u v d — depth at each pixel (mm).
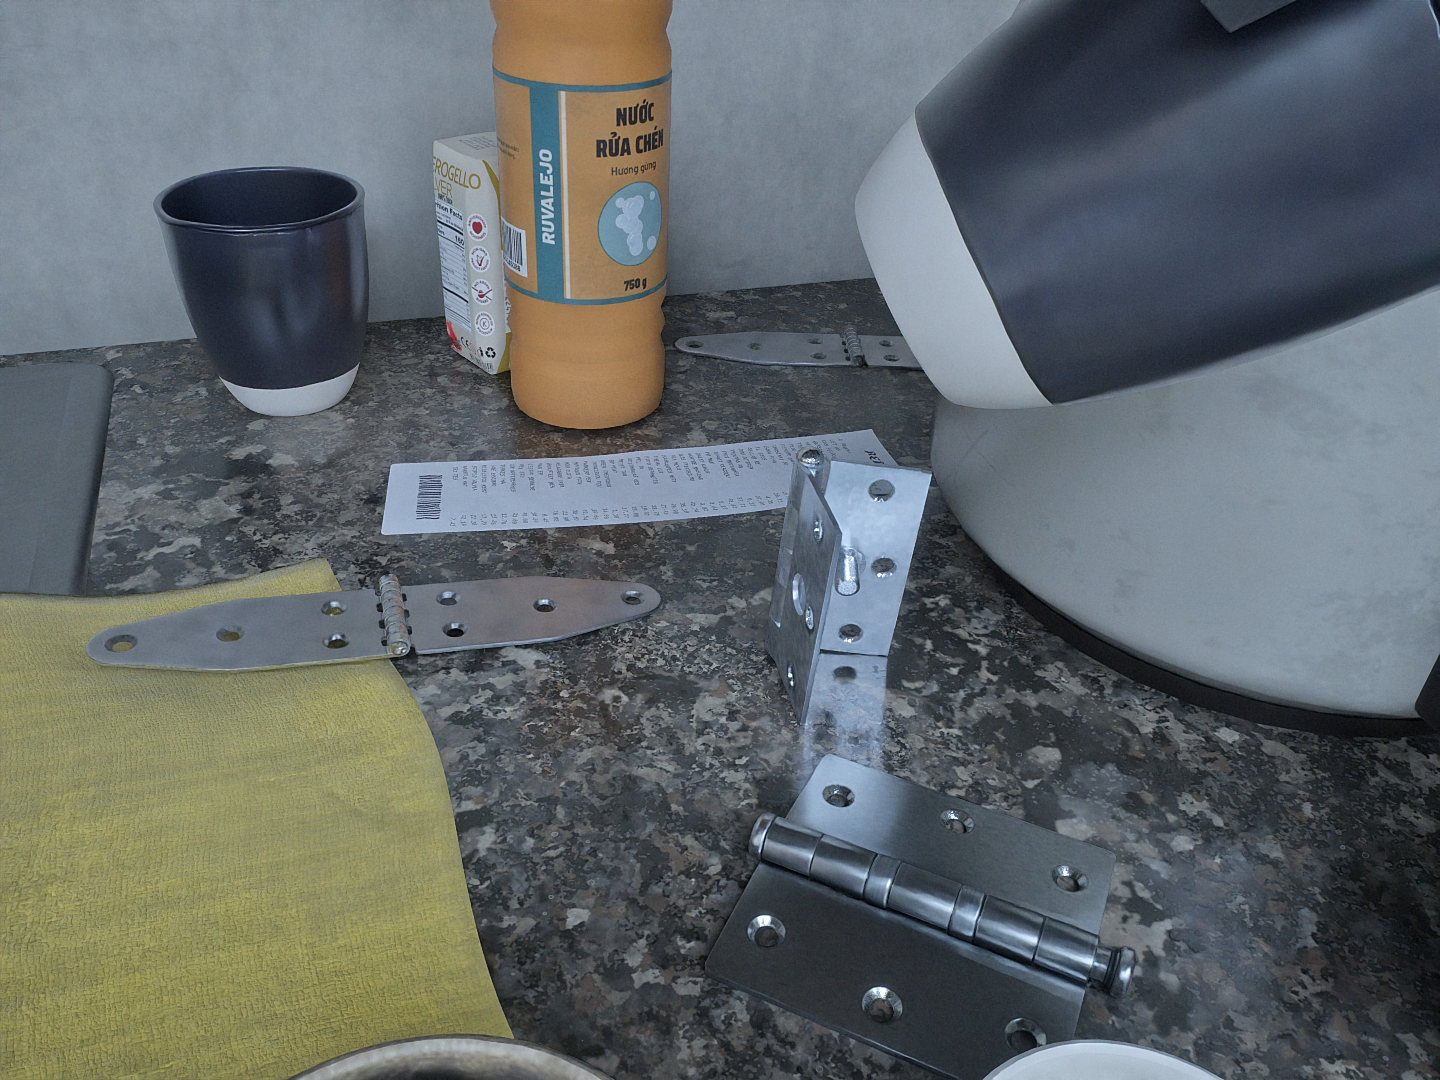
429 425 534
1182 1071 249
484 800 344
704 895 319
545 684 388
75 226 555
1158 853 339
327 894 312
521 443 524
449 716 373
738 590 438
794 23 620
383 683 384
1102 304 199
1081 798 356
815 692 392
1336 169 178
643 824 339
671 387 578
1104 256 194
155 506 467
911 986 294
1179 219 187
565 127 457
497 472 501
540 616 411
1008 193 197
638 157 473
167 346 590
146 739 356
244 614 394
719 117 633
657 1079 274
